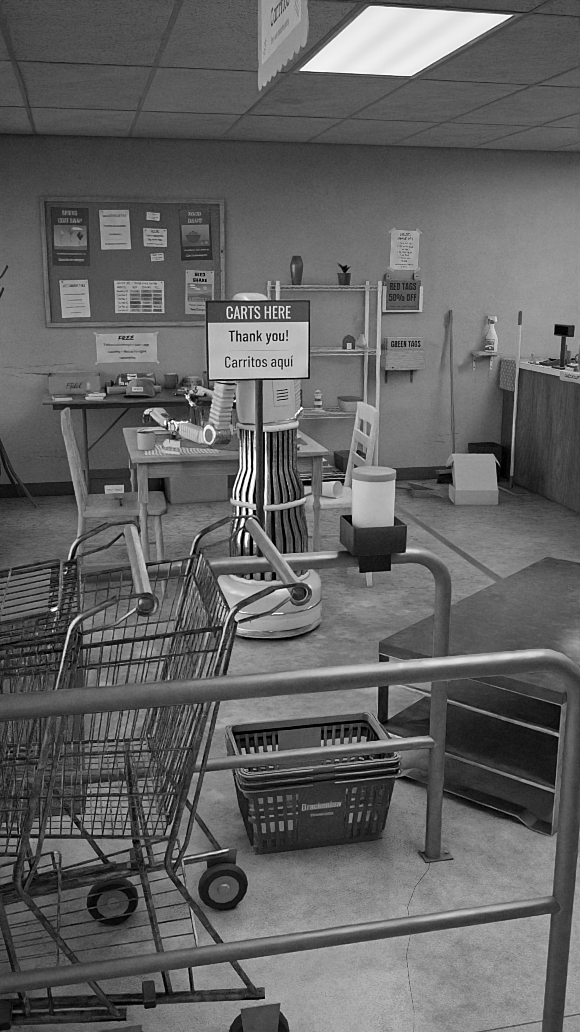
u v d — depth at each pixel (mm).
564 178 7226
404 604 4666
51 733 1678
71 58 4143
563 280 7411
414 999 2110
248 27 3622
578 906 2424
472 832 2750
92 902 2319
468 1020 2050
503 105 5261
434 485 7321
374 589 4888
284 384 4102
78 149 6453
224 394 3999
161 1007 2085
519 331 6888
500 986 2149
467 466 6753
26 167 6409
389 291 7093
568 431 6527
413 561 2402
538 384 6923
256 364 2216
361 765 2598
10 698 1544
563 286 7423
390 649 2956
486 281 7280
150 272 6725
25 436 6810
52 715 1564
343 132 6277
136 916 2384
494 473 6736
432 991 2134
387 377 7283
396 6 3328
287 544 4146
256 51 4012
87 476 6376
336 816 2649
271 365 2224
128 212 6600
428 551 2413
